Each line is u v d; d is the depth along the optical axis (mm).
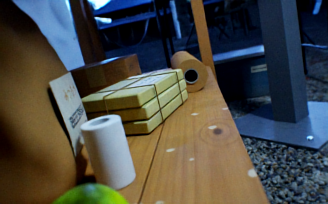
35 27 351
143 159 378
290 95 1097
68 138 308
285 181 782
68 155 299
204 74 699
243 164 307
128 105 461
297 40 1086
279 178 799
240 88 1617
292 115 1117
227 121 449
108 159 302
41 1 1172
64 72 378
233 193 260
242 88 1615
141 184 314
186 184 293
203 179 295
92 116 500
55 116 300
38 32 346
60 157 288
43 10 1178
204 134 417
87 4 1215
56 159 284
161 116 510
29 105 267
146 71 4164
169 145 405
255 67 1566
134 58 942
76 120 339
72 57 1377
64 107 311
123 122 483
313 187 723
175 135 439
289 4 1041
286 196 740
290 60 1065
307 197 692
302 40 1847
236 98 1639
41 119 274
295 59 1085
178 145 398
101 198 191
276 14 1039
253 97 1629
